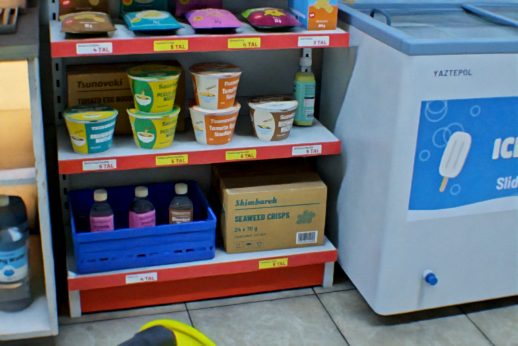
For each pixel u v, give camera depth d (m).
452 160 1.910
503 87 1.871
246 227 2.143
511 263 2.108
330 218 2.351
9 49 1.514
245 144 2.073
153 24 1.883
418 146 1.864
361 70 2.033
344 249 2.251
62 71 2.115
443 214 1.968
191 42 1.885
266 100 2.115
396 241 1.959
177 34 1.921
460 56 1.801
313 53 2.373
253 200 2.116
